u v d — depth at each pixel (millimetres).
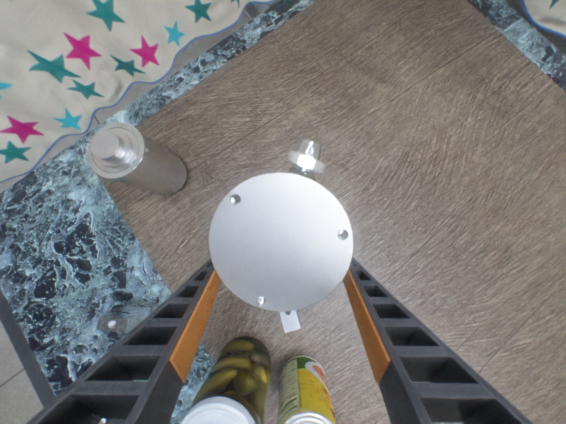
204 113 371
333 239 99
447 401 57
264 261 103
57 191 365
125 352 68
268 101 369
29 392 1158
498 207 329
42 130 348
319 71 372
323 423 213
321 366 310
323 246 100
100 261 346
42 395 325
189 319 81
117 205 356
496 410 55
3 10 227
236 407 188
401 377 60
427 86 360
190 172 358
